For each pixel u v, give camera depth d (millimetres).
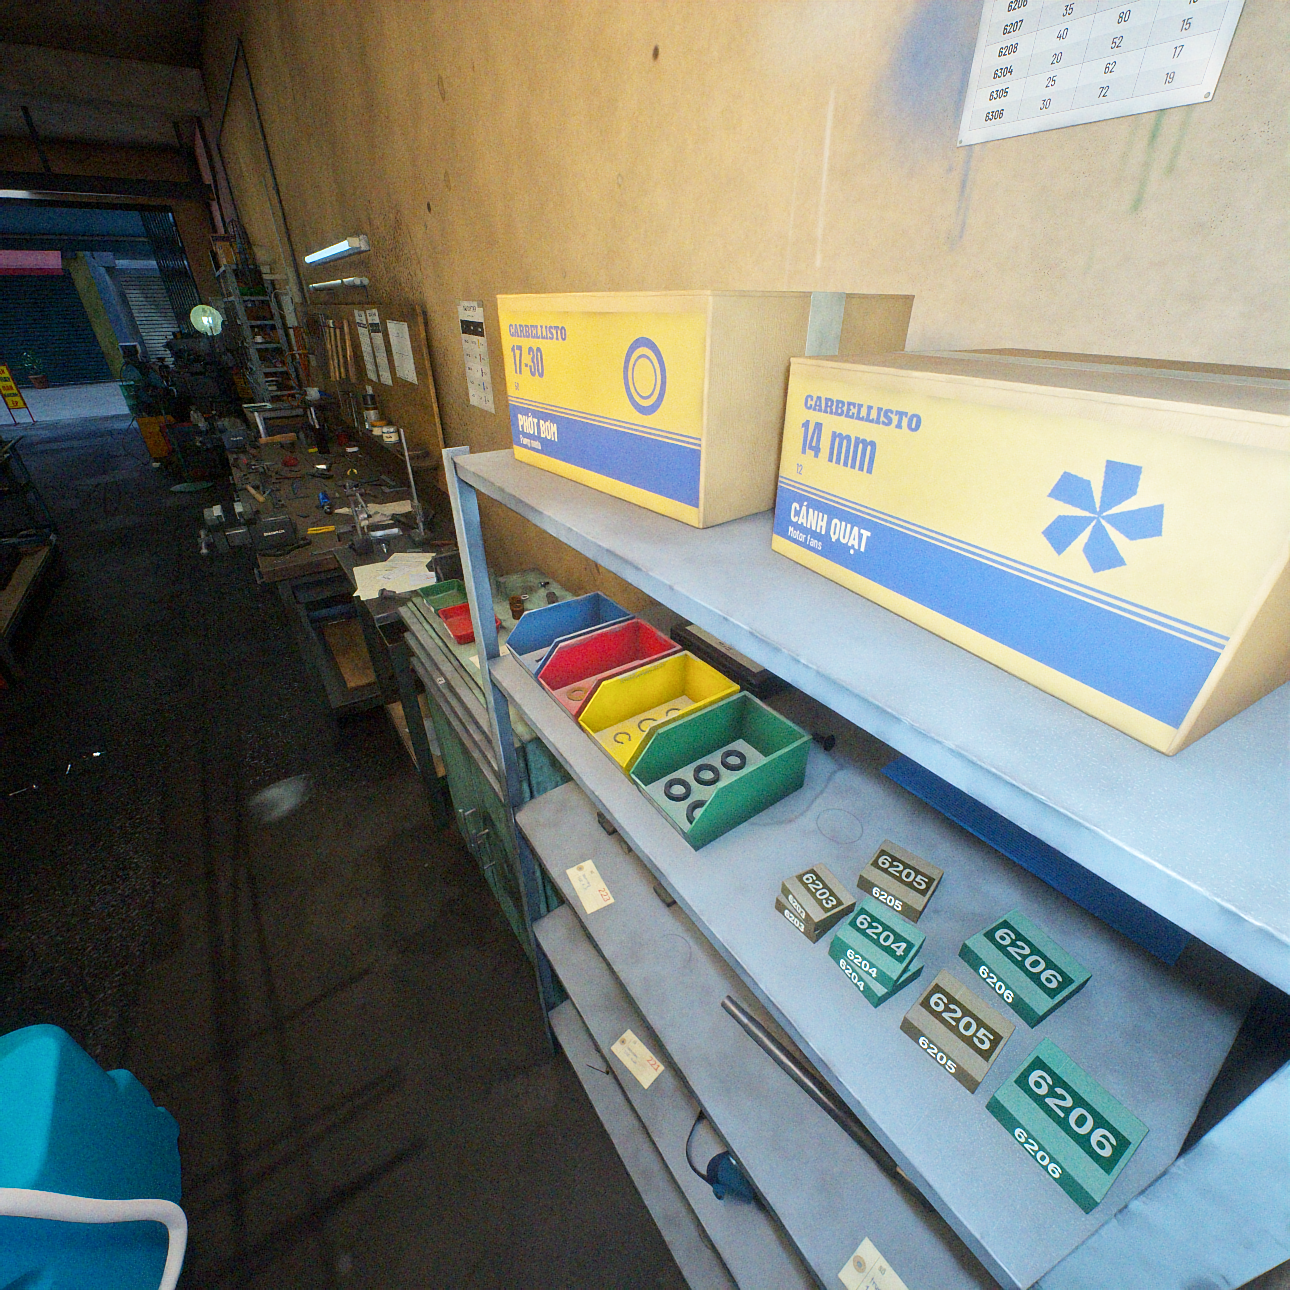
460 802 1835
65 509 5447
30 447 7899
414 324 2046
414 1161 1288
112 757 2445
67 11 3936
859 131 657
